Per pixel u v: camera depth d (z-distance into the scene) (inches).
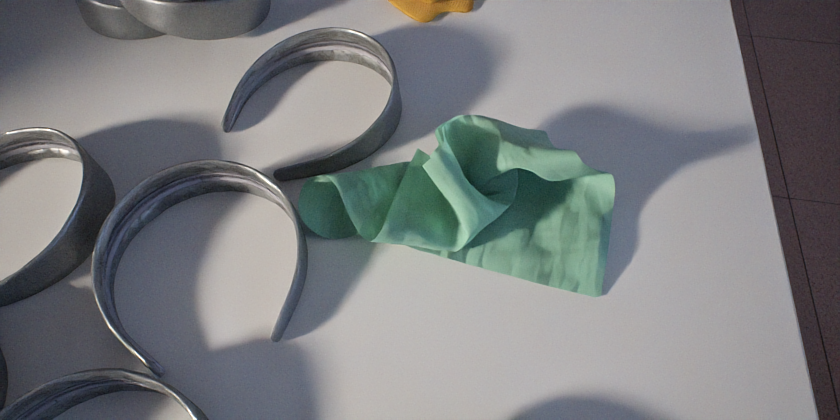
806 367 13.81
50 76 20.50
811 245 50.10
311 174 17.42
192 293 15.28
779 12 69.37
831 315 46.23
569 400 13.44
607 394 13.51
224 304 15.07
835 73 62.88
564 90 19.57
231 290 15.31
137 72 20.53
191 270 15.69
